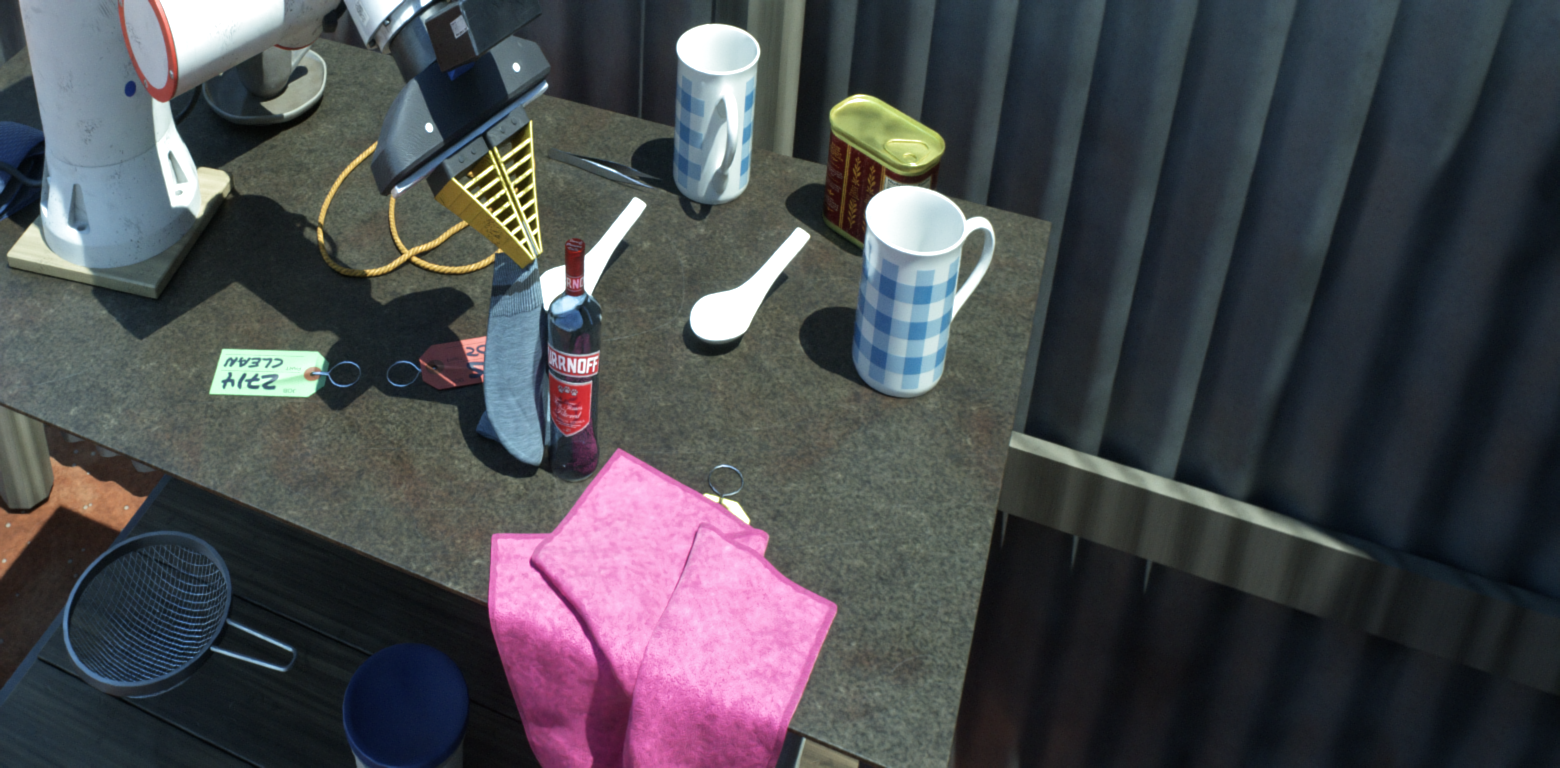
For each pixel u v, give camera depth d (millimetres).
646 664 926
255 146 1406
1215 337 1380
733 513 1028
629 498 1040
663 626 940
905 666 926
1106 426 1472
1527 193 1190
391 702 1448
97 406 1143
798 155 1505
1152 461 1453
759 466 1061
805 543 1005
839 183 1238
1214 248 1332
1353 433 1346
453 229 1284
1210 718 1570
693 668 921
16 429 2226
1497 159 1202
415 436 1101
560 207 1309
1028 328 1159
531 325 1026
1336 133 1239
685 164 1295
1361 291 1294
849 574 983
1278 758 1552
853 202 1232
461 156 997
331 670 1655
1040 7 1326
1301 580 1407
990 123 1384
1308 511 1400
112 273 1246
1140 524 1463
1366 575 1374
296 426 1115
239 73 1439
